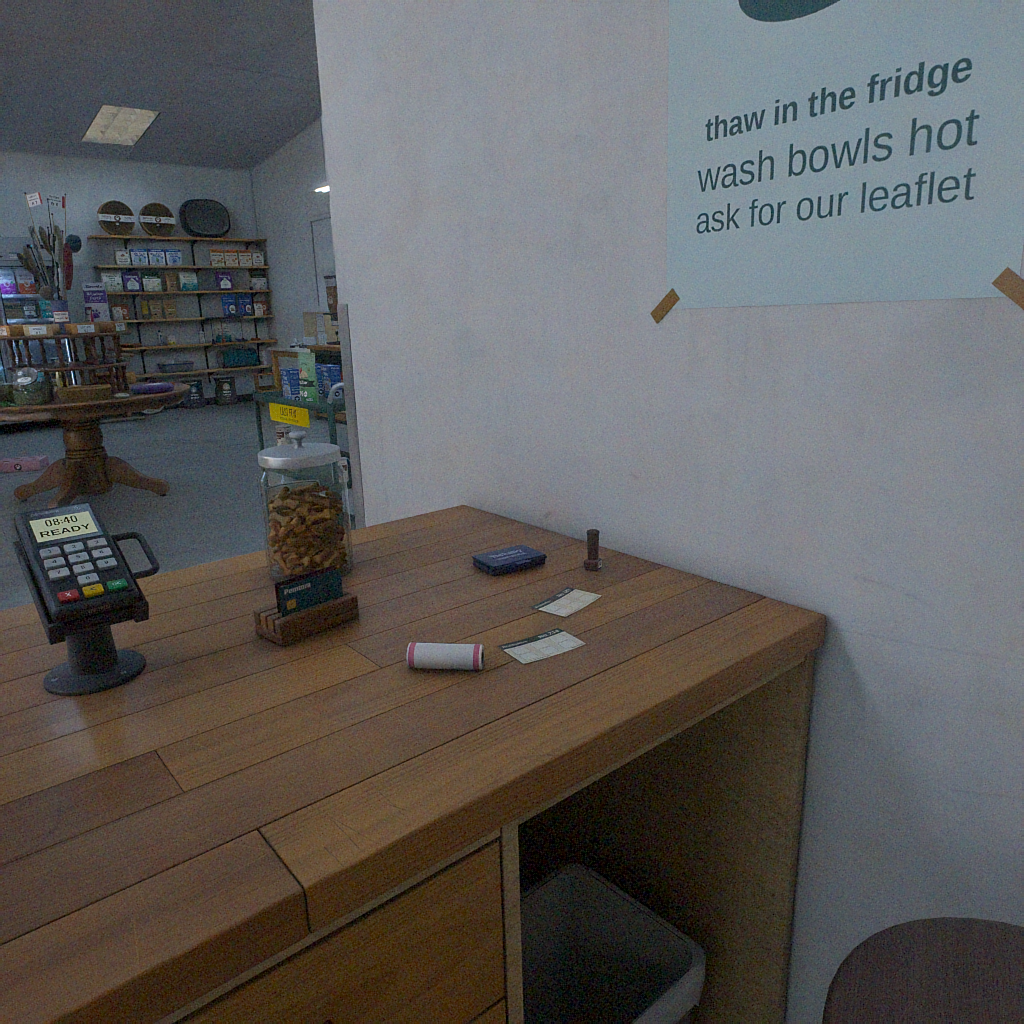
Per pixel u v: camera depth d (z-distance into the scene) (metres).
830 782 0.984
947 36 0.726
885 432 0.844
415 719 0.725
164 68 7.189
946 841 0.880
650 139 1.007
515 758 0.659
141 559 4.165
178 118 8.425
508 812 0.634
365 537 1.296
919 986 0.640
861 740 0.938
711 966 1.180
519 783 0.636
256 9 6.321
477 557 1.130
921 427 0.814
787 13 0.838
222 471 6.353
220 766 0.660
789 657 0.891
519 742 0.682
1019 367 0.734
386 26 1.401
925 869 0.906
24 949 0.475
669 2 0.946
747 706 1.031
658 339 1.060
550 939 1.253
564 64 1.095
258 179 10.401
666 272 1.028
